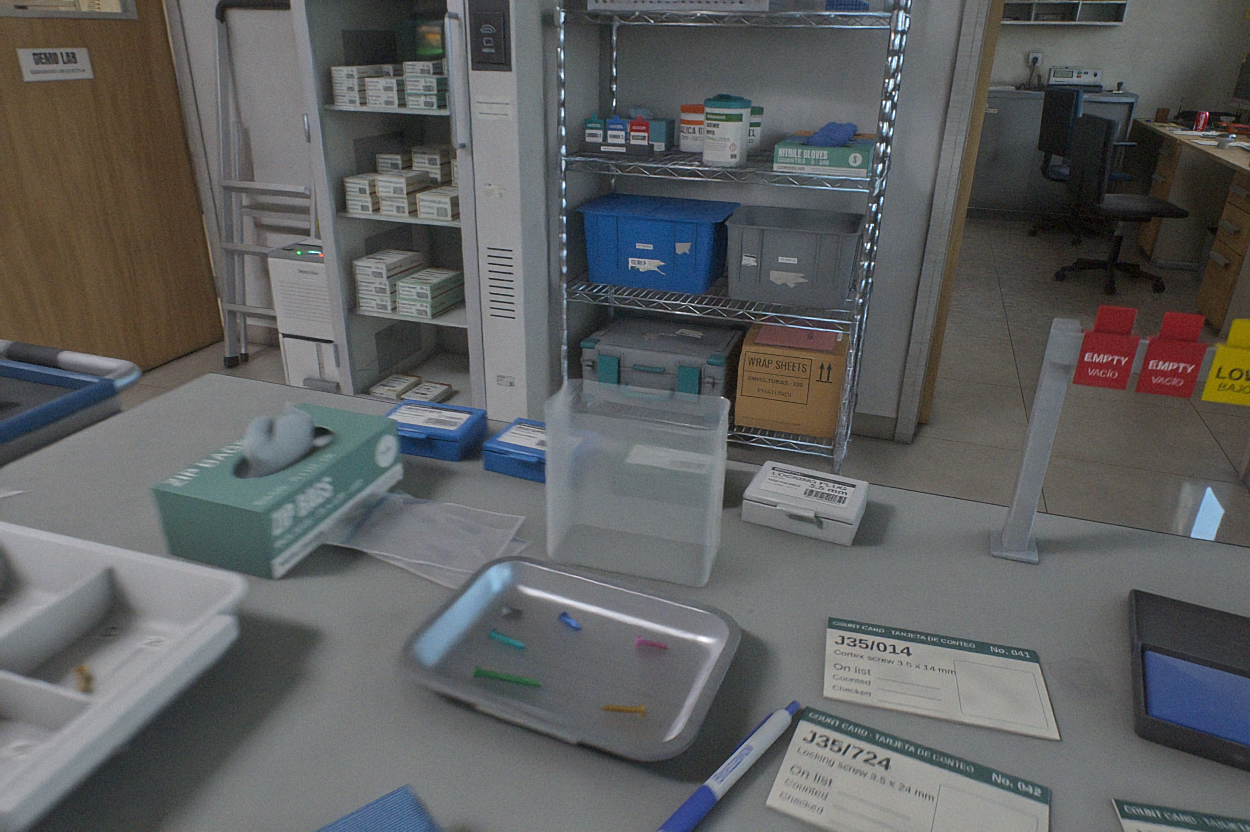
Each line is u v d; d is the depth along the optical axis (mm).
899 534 656
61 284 2988
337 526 648
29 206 2840
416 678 473
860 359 2777
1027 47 6406
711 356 2547
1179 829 412
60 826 407
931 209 2593
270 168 3346
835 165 2184
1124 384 556
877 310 2774
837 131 2342
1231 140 4531
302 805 420
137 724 424
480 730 466
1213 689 485
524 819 414
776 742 462
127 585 539
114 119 3086
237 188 3227
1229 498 2589
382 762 445
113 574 541
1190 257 5247
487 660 514
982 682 504
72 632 519
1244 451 2887
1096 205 4582
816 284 2387
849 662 518
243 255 3380
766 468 696
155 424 815
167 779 433
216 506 579
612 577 599
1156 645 516
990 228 6179
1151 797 432
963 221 2739
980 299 4507
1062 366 571
